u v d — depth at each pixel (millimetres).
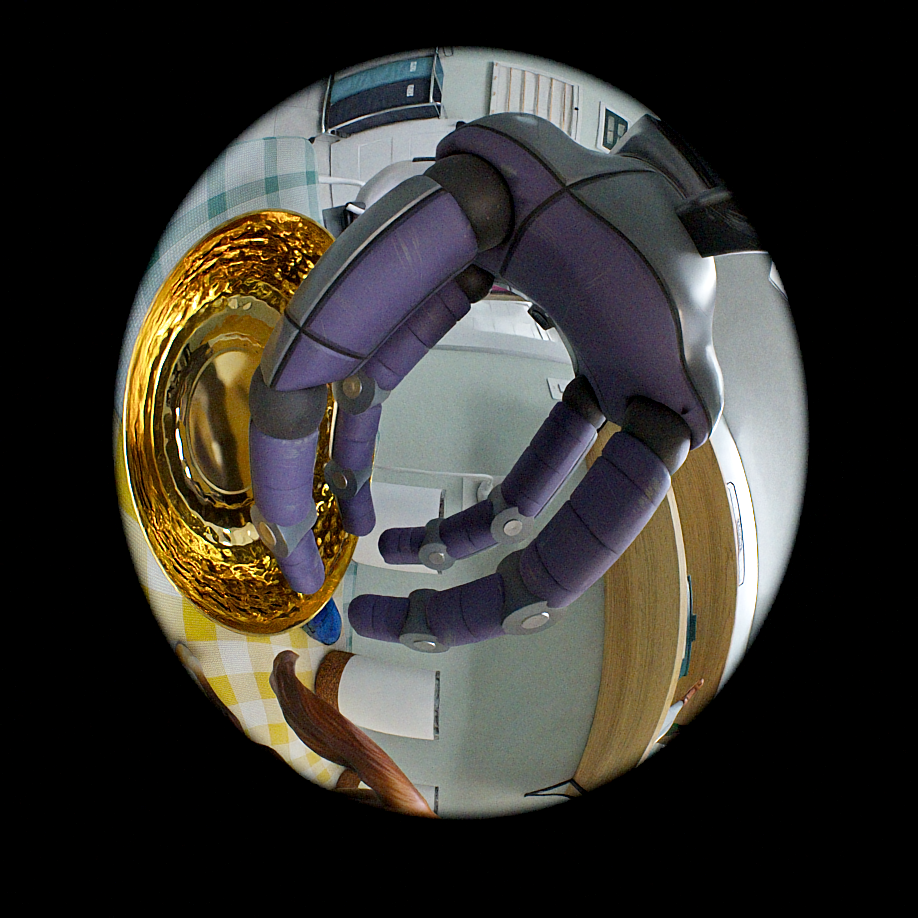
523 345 647
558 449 80
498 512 89
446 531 98
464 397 540
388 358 72
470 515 97
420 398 531
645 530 235
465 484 415
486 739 135
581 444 79
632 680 114
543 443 85
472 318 3656
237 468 69
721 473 218
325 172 560
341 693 76
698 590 191
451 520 101
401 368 77
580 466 451
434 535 100
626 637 187
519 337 671
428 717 77
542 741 112
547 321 92
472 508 101
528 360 639
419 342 74
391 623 57
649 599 178
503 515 88
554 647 250
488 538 92
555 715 155
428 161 103
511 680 219
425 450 456
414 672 122
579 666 217
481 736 141
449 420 500
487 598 54
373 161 628
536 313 95
